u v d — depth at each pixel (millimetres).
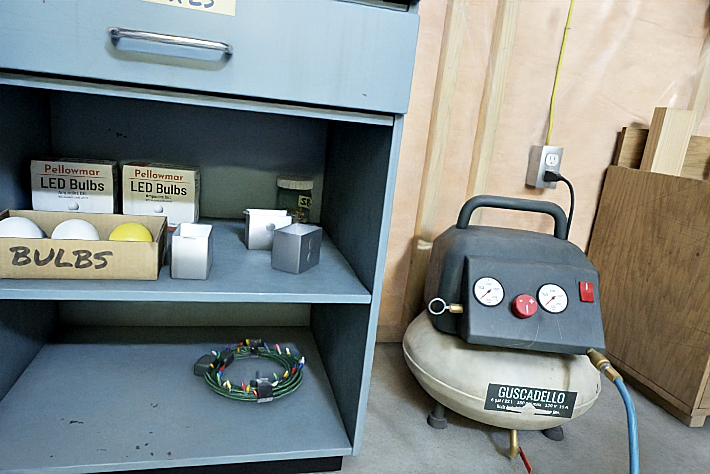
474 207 987
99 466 686
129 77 549
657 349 1122
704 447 994
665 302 1107
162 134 1010
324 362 1016
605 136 1291
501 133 1221
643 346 1160
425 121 1170
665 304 1107
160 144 1014
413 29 607
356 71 605
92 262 647
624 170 1239
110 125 983
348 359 828
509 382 834
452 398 870
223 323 1149
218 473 763
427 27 1109
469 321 826
